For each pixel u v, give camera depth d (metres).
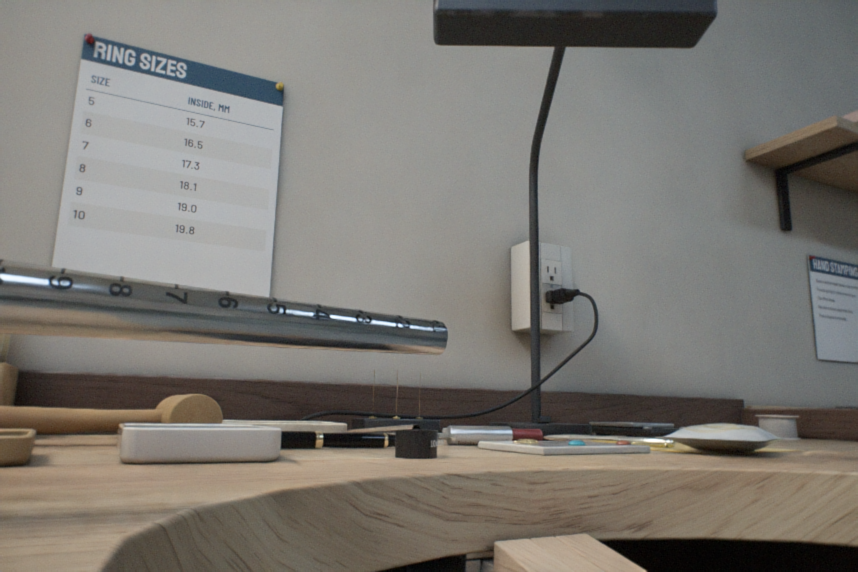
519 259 0.870
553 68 0.667
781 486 0.363
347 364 0.754
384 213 0.810
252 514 0.211
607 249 0.979
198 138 0.713
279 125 0.761
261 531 0.216
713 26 1.201
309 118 0.784
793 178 1.240
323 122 0.792
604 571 0.297
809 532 0.355
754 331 1.109
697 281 1.062
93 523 0.155
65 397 0.603
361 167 0.806
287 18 0.792
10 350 0.601
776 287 1.158
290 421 0.659
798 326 1.170
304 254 0.752
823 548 0.503
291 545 0.232
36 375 0.595
